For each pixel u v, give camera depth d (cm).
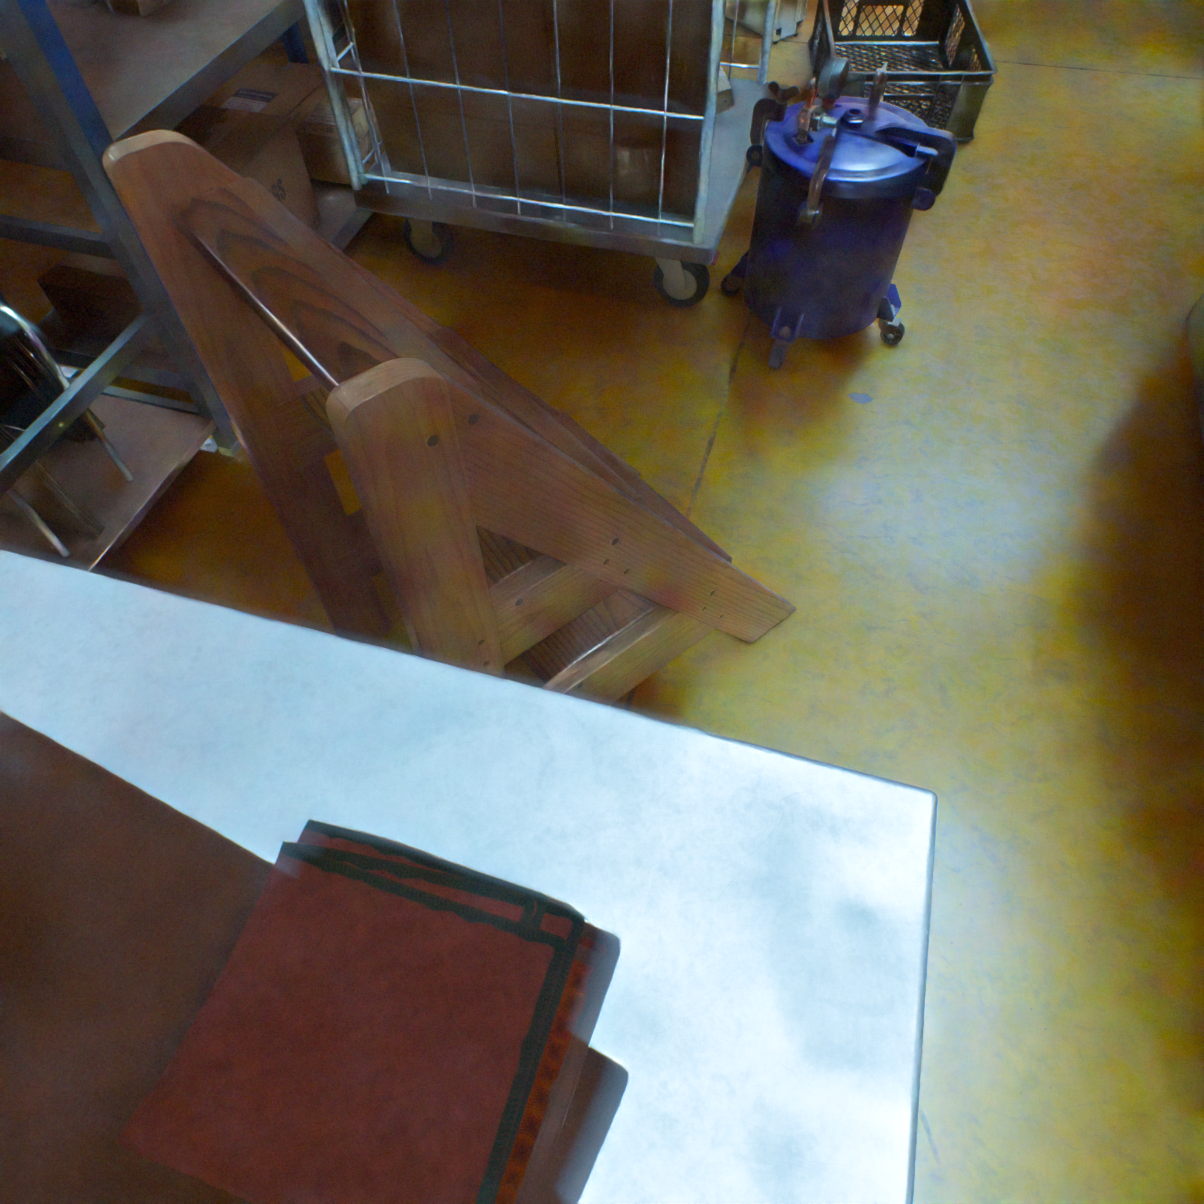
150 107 135.6
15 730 35.0
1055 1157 97.9
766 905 30.5
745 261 181.9
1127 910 113.3
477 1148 25.1
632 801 32.8
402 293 195.0
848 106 159.6
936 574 145.9
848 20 273.3
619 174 171.2
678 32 144.7
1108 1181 96.6
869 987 28.9
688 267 180.8
